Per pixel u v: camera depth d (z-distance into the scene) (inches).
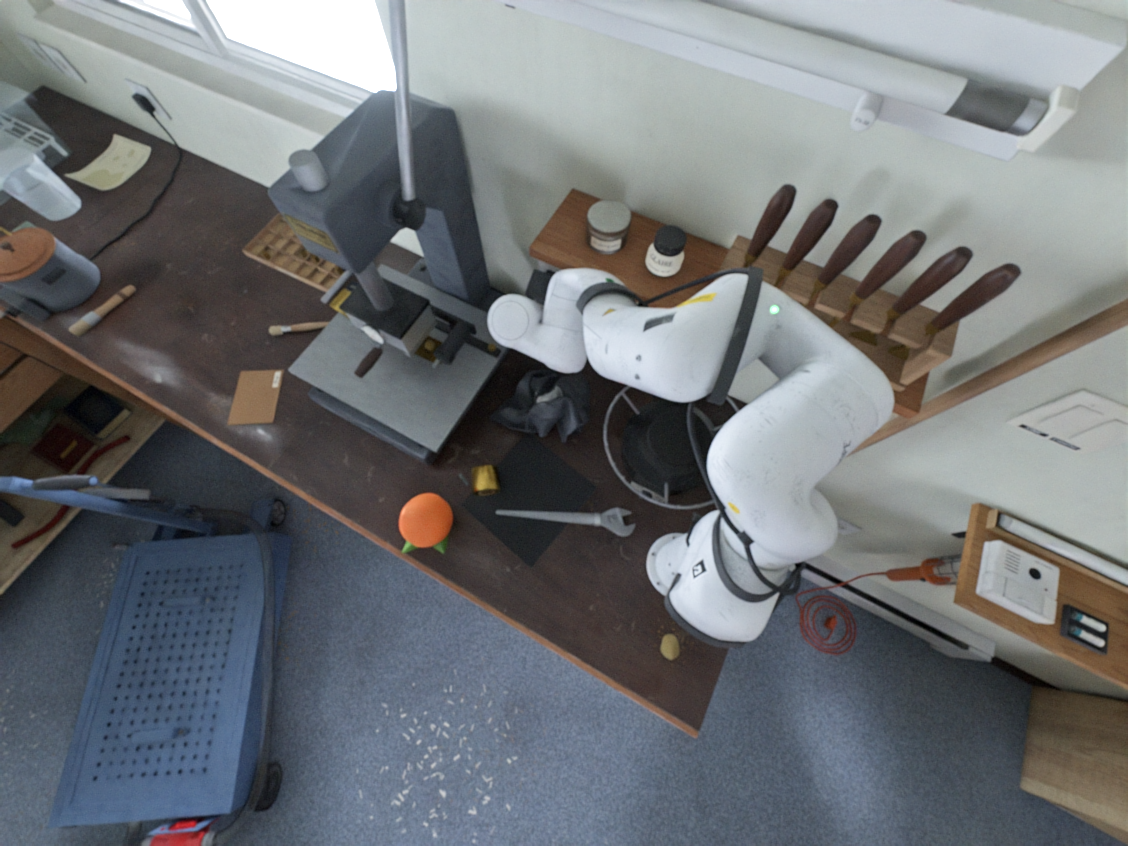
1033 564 32.27
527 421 36.59
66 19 43.12
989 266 20.99
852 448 14.16
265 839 54.94
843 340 14.54
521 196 32.24
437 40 25.25
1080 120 15.65
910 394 23.31
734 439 13.82
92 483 40.87
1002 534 34.23
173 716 53.93
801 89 17.61
